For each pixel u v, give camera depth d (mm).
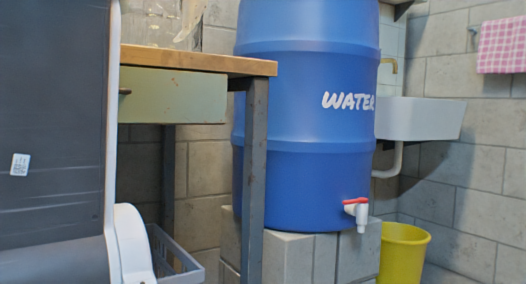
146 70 628
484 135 1649
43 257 366
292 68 1031
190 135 1340
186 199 1354
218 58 697
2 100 328
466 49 1708
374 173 1732
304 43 1012
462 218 1739
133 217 439
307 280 1080
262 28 1064
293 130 1043
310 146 1034
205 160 1381
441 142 1821
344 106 1051
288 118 1044
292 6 1021
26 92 337
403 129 1383
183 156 1332
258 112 771
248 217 789
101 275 385
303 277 1070
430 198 1876
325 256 1111
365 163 1131
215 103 704
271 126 1065
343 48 1024
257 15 1078
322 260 1106
